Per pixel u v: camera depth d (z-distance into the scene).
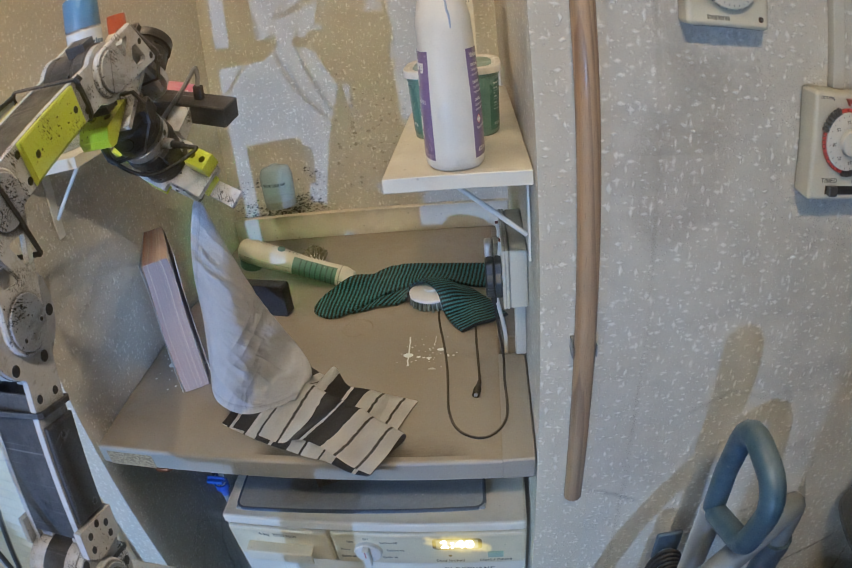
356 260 1.262
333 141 1.301
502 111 0.801
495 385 0.846
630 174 0.526
